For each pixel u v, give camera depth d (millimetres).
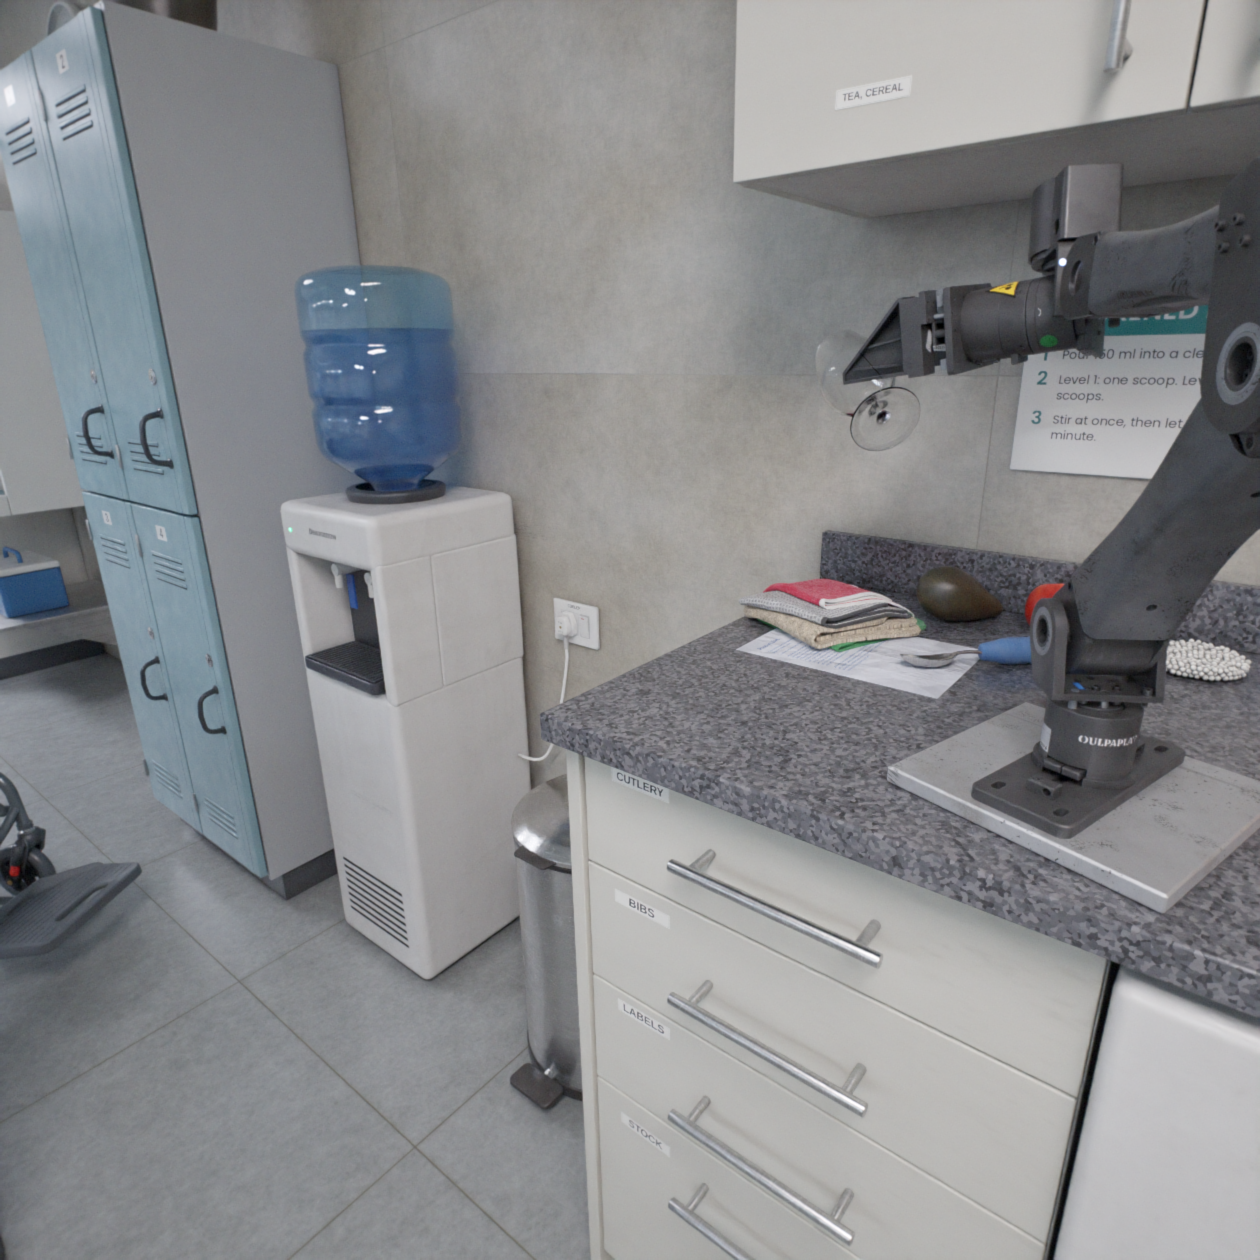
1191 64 592
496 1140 1332
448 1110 1386
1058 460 996
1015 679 851
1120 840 547
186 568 1662
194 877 2021
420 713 1496
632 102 1243
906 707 789
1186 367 892
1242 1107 481
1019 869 542
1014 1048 602
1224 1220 505
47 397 2763
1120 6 574
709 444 1317
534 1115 1374
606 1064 945
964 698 807
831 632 951
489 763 1663
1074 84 637
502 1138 1335
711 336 1263
